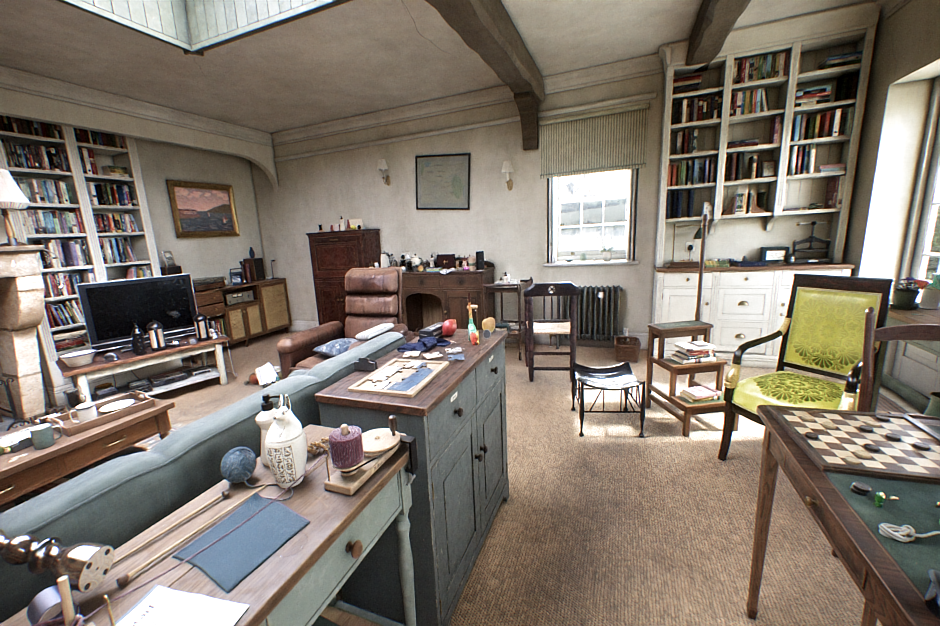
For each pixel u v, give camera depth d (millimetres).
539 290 3624
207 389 4198
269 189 6268
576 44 3616
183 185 5336
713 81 3874
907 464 983
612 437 2765
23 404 3558
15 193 3210
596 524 1975
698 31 3165
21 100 3534
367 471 1005
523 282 4887
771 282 3690
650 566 1716
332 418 1361
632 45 3709
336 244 5445
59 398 3966
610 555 1786
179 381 4089
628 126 4180
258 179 6312
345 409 1330
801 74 3468
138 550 818
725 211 3910
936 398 2068
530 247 4891
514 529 1976
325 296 5696
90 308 3743
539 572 1721
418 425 1228
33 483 1970
